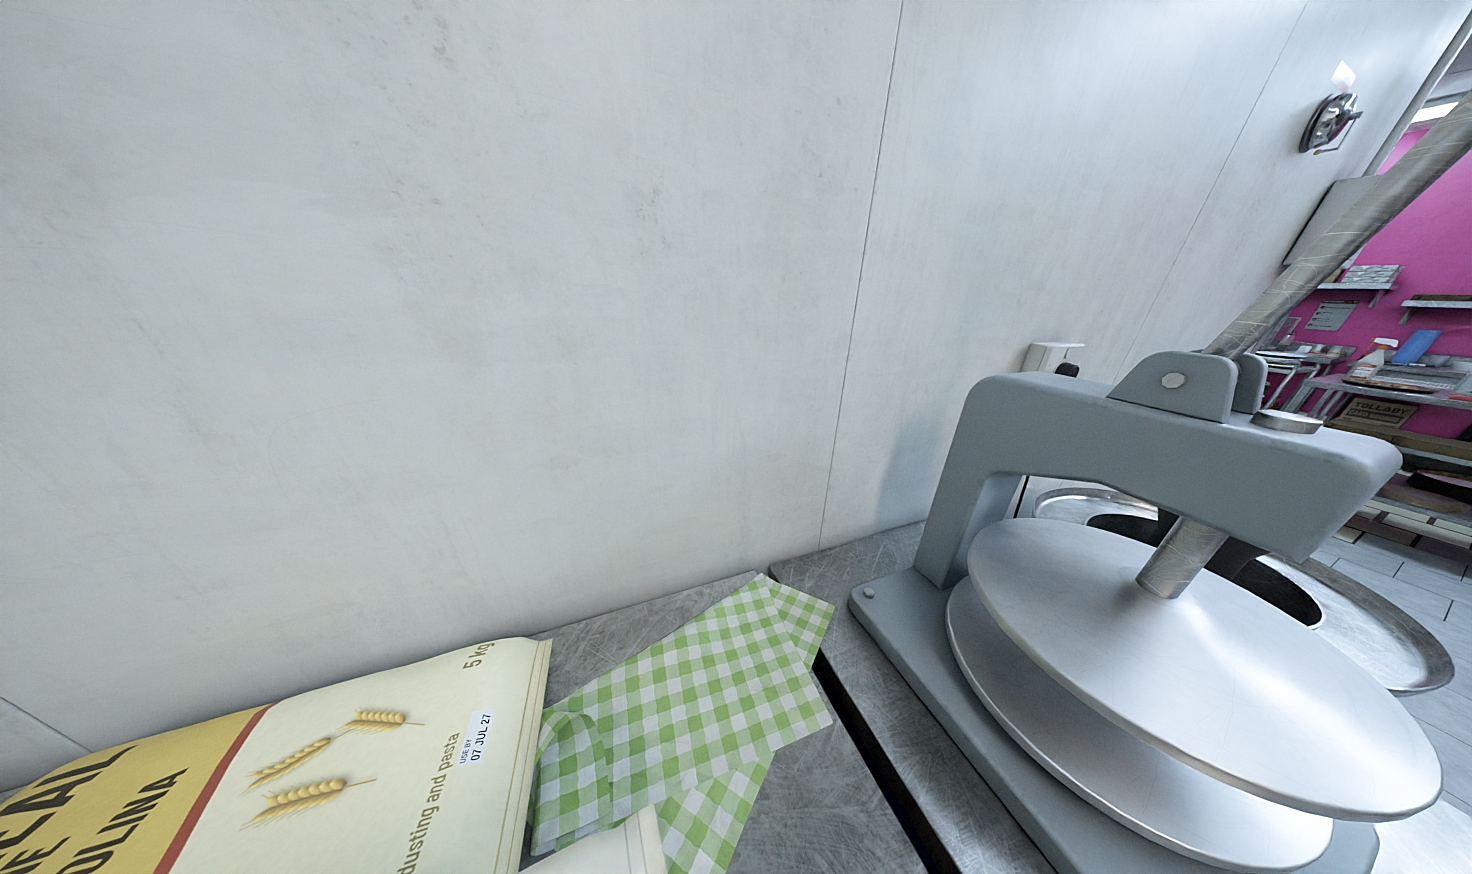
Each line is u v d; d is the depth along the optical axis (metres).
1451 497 2.028
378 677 0.356
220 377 0.277
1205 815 0.298
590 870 0.179
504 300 0.329
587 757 0.367
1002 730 0.381
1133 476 0.326
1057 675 0.308
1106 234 0.642
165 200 0.234
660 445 0.457
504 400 0.364
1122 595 0.356
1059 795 0.333
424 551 0.395
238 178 0.242
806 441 0.558
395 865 0.246
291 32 0.227
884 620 0.503
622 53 0.292
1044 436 0.389
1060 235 0.594
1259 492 0.263
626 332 0.384
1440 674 0.502
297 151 0.247
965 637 0.445
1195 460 0.290
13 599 0.283
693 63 0.313
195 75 0.220
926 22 0.374
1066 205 0.570
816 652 0.490
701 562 0.577
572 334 0.363
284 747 0.300
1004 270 0.576
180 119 0.224
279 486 0.320
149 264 0.242
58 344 0.241
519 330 0.344
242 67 0.225
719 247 0.385
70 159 0.215
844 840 0.323
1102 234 0.637
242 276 0.261
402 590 0.403
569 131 0.299
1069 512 0.868
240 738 0.304
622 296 0.367
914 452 0.685
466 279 0.312
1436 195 3.101
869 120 0.393
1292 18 0.600
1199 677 0.294
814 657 0.483
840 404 0.556
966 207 0.494
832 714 0.420
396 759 0.299
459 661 0.372
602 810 0.332
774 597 0.574
